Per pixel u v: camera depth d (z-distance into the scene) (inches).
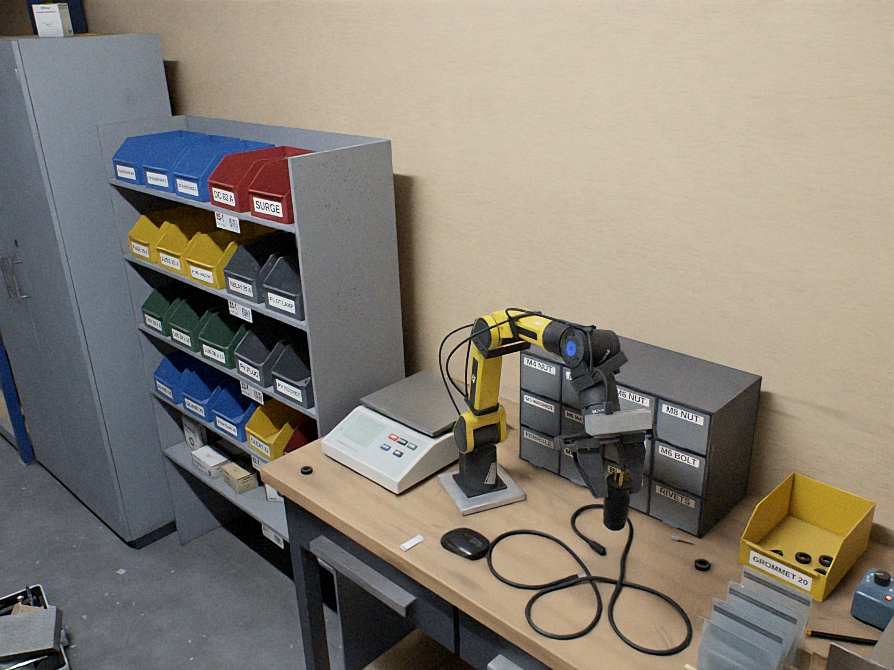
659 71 59.44
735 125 56.64
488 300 79.56
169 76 110.51
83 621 102.57
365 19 79.80
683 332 64.80
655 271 64.92
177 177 83.68
